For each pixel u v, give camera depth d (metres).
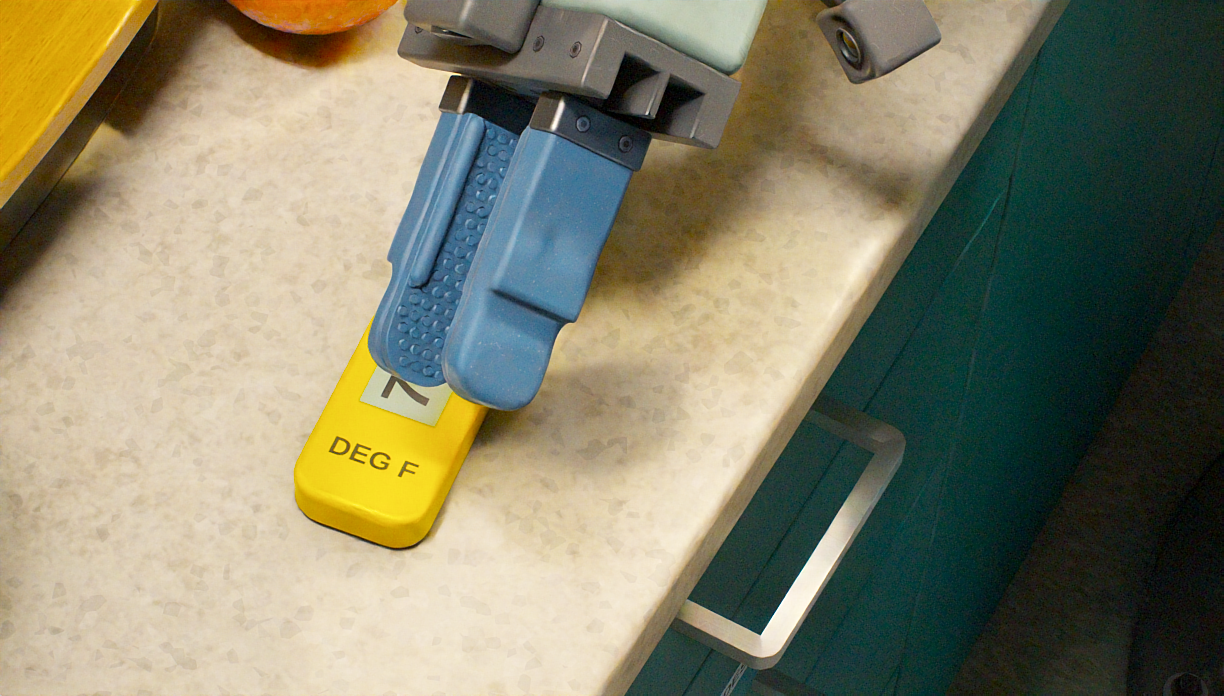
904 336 1.349
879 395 1.356
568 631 1.021
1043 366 1.719
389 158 1.116
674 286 1.092
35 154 1.040
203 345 1.072
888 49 1.006
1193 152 1.882
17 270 1.085
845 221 1.110
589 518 1.043
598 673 1.014
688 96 0.956
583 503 1.046
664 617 1.045
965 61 1.149
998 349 1.570
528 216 0.948
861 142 1.128
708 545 1.057
